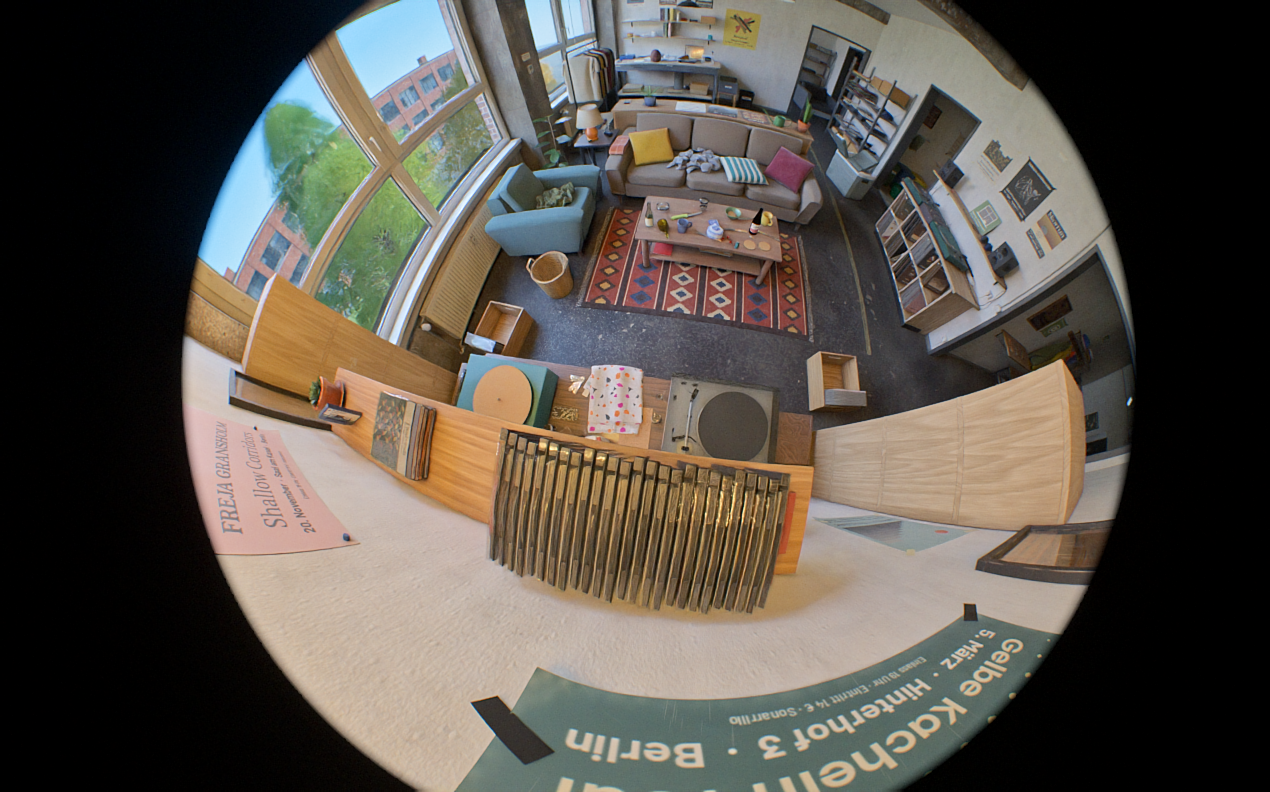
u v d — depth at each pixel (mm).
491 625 128
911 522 509
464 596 148
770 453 1115
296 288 311
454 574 173
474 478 338
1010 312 927
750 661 131
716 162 2021
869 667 84
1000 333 1292
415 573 141
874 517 648
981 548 191
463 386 1043
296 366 364
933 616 107
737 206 2293
